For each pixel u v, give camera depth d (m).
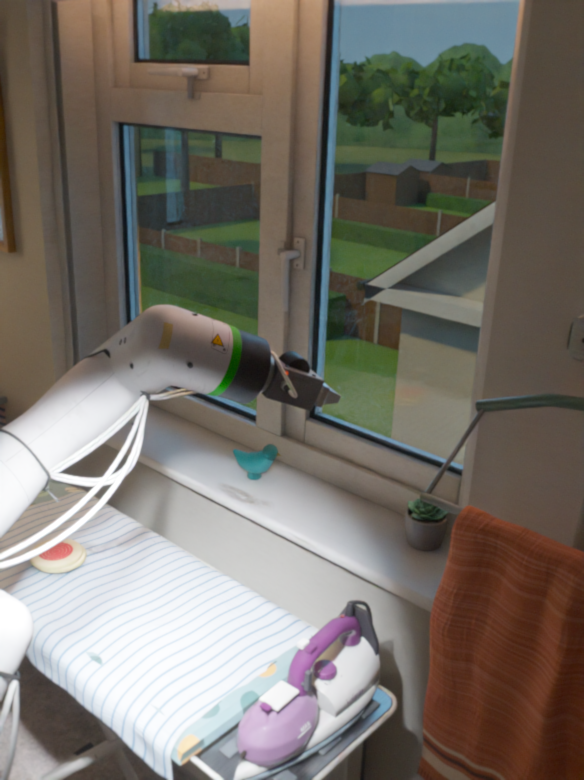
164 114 1.855
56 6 1.841
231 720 1.218
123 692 1.248
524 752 1.000
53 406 1.076
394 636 1.537
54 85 1.887
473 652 1.027
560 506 1.224
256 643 1.362
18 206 2.056
